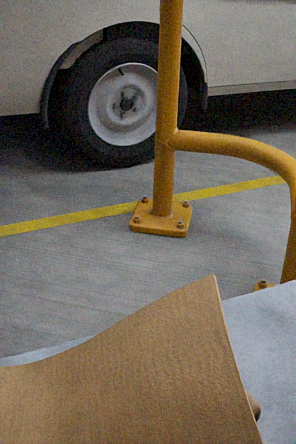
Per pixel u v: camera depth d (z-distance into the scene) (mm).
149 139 2798
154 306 348
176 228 2278
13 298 1896
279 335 429
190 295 337
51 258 2115
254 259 2167
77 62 2497
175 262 2129
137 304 1903
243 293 1978
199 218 2423
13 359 394
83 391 337
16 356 397
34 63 2394
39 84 2446
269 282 2040
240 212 2483
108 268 2077
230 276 2065
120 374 325
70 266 2076
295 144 3208
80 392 338
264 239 2296
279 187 2715
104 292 1952
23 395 356
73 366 359
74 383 347
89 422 316
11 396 356
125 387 315
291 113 3682
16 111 2502
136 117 2738
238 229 2357
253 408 321
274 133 3341
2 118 3380
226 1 2592
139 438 289
